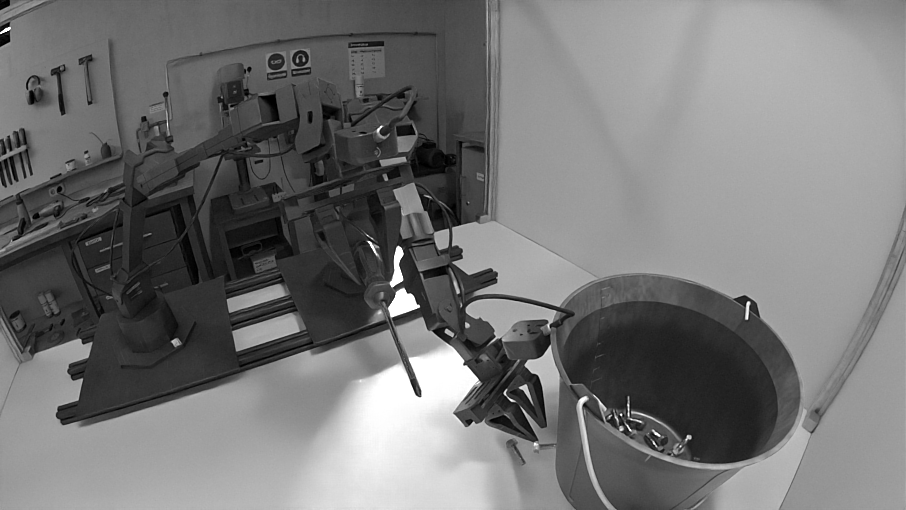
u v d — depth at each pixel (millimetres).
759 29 417
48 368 582
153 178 428
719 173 595
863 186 341
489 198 1216
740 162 549
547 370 676
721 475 259
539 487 469
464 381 661
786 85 417
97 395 511
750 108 496
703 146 608
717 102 550
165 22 1723
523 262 1025
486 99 1082
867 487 139
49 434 431
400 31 2707
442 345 746
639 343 530
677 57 586
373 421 582
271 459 503
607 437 305
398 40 2735
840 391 391
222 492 437
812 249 456
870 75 268
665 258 759
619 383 557
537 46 885
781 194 491
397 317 814
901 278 275
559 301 865
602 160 839
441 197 3083
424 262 501
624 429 536
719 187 603
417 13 2706
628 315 516
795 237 483
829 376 441
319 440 543
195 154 434
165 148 491
